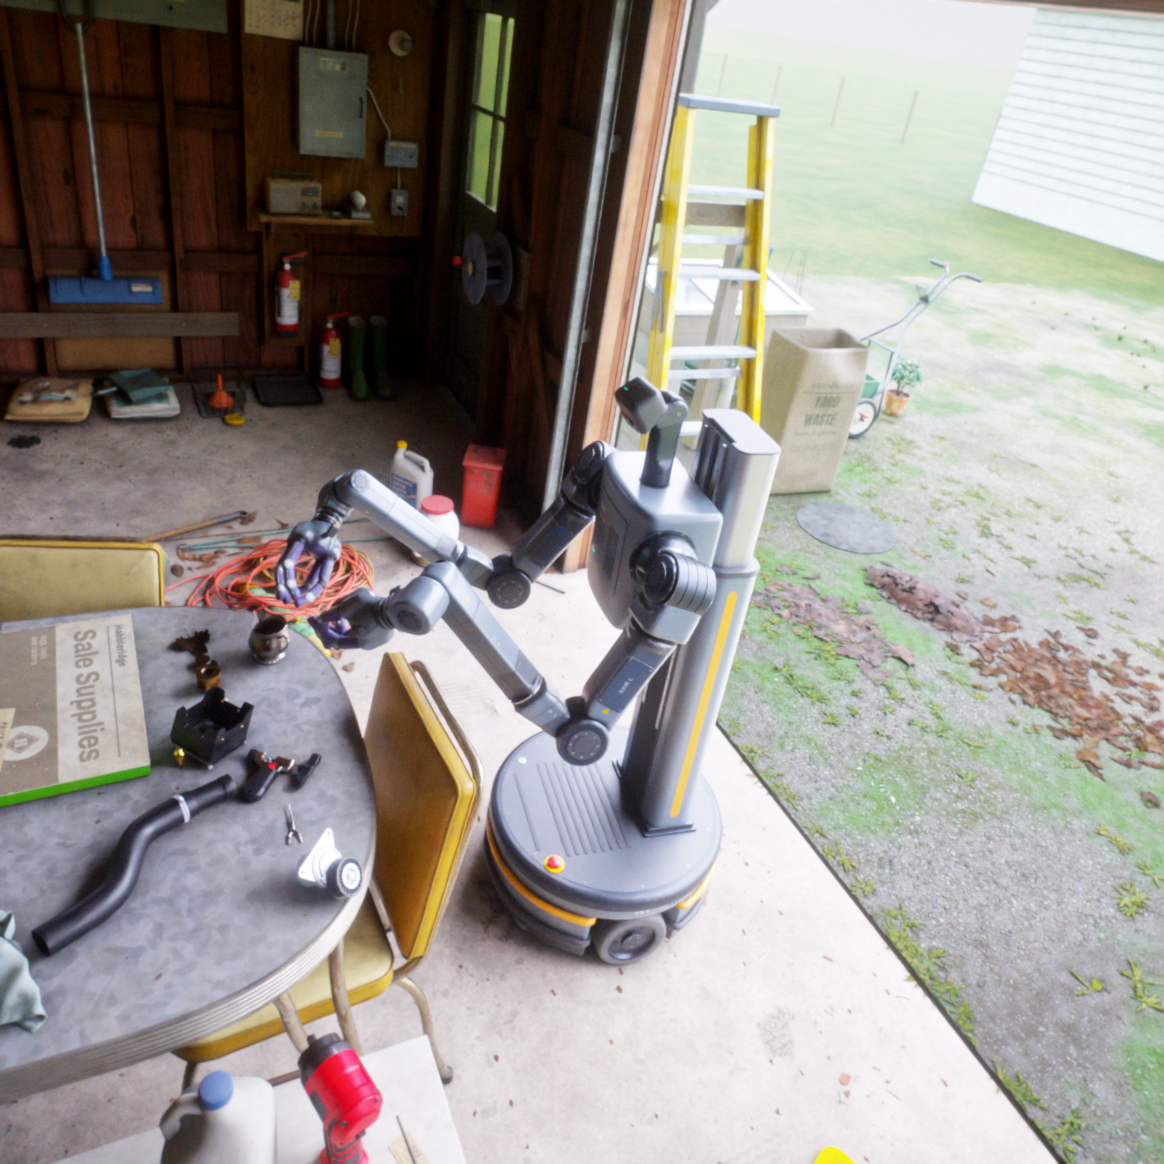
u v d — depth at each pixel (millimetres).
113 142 4204
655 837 2234
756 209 3554
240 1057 1907
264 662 1840
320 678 1833
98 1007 1215
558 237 3669
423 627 1567
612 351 3260
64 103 4019
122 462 3971
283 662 1859
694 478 1942
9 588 1924
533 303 3794
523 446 4157
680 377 3636
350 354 4925
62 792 1497
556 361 3683
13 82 3873
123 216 4367
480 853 2440
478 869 2395
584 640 3320
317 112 4283
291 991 1576
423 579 1591
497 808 2248
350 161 4564
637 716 2281
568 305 3645
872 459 5152
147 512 3656
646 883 2112
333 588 3279
